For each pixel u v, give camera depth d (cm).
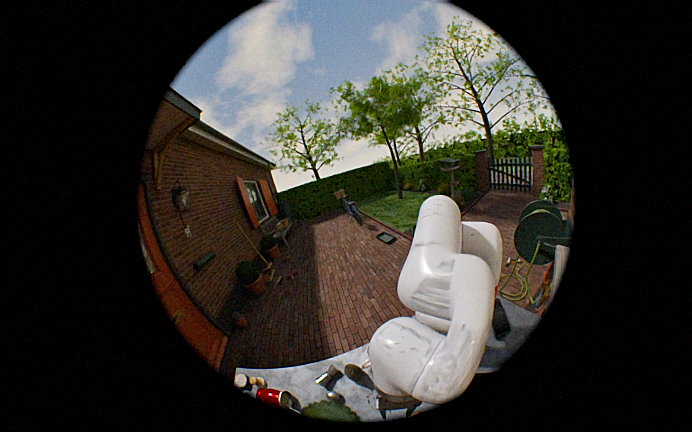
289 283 187.1
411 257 15.7
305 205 575.6
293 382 17.3
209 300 77.8
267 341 82.7
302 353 73.8
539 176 124.9
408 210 350.4
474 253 17.9
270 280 196.0
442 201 18.6
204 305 66.0
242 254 195.1
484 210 212.3
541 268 46.3
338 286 163.6
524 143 453.9
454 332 5.9
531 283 46.3
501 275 82.3
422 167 496.1
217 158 181.5
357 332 93.8
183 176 90.4
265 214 392.8
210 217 139.5
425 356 5.8
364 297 135.8
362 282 161.0
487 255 15.8
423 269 12.7
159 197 46.2
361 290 147.5
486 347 13.7
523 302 39.8
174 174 72.5
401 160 2030.6
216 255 127.8
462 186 353.0
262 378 14.8
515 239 42.4
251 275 153.6
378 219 355.2
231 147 213.1
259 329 97.5
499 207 194.3
